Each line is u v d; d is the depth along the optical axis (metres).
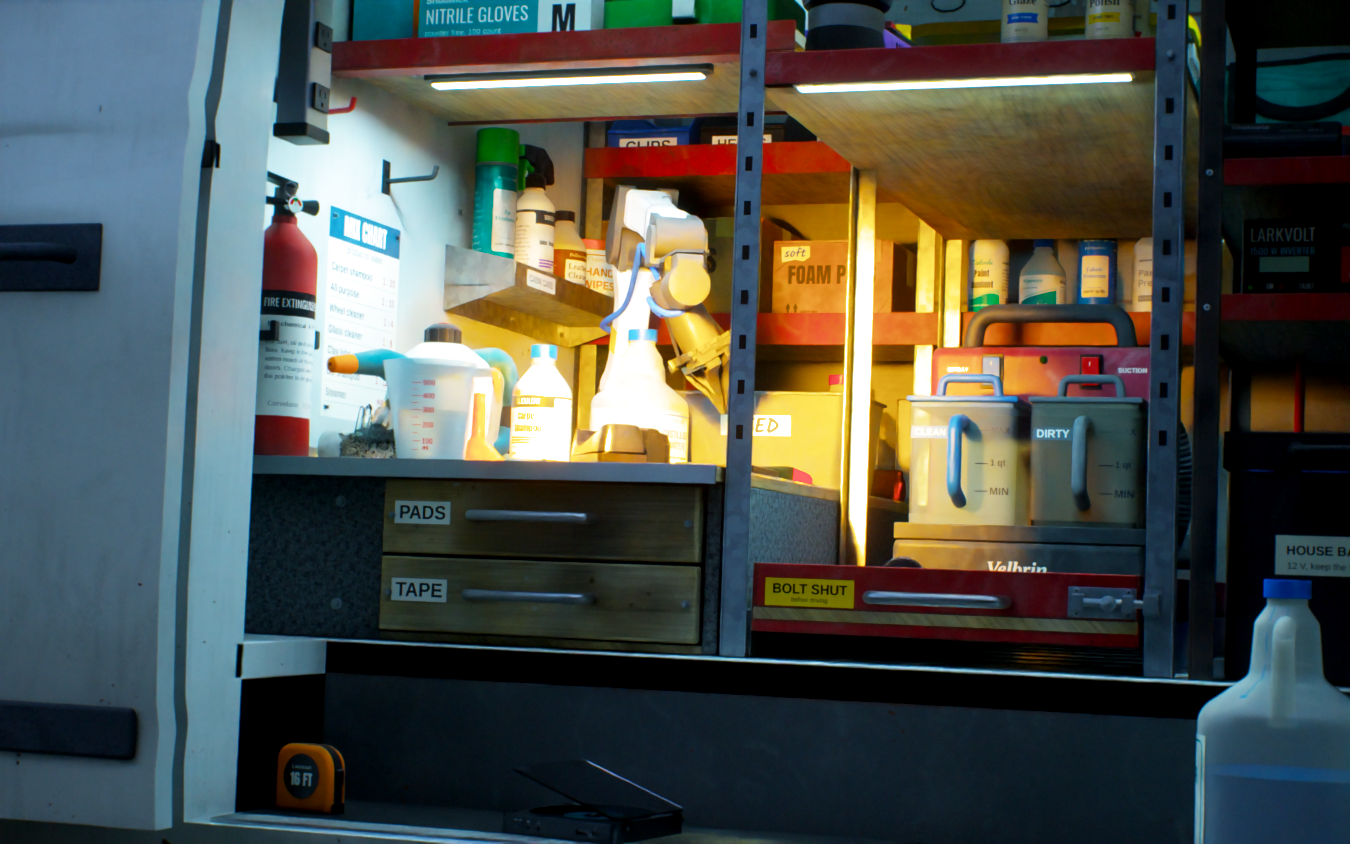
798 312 3.599
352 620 2.476
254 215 2.276
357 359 2.671
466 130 3.224
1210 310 2.179
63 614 2.071
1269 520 2.174
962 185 2.973
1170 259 2.215
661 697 2.311
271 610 2.509
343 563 2.485
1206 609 2.157
